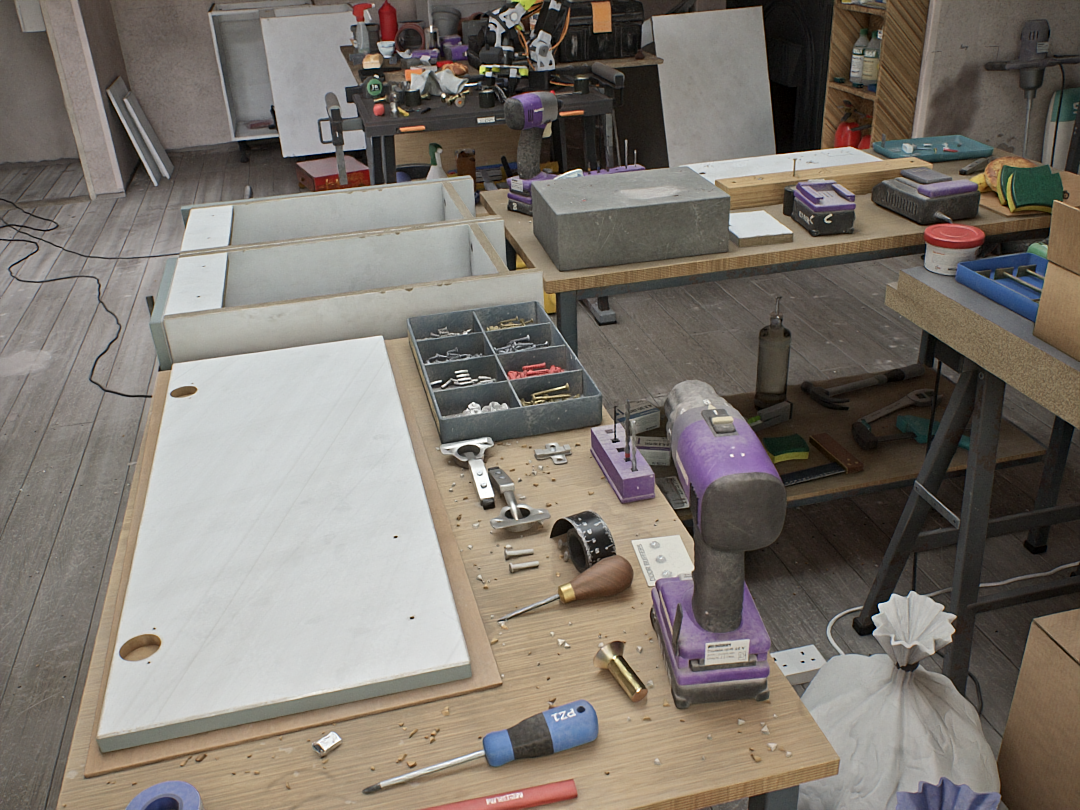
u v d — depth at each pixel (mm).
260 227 1943
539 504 1054
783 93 5081
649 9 6624
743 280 3828
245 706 778
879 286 3707
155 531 1003
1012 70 3838
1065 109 3865
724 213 1647
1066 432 2074
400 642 836
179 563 952
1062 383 1313
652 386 3055
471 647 853
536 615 892
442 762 735
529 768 737
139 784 741
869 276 3802
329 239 1687
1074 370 1288
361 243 1699
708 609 750
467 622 882
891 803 1411
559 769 735
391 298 1459
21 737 1868
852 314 3482
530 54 3291
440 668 807
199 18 6005
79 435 2942
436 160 3241
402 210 1996
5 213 5205
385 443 1143
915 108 3843
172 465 1121
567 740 739
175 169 5906
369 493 1048
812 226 1729
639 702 791
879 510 2403
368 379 1298
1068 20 3799
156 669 820
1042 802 1533
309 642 841
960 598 1690
